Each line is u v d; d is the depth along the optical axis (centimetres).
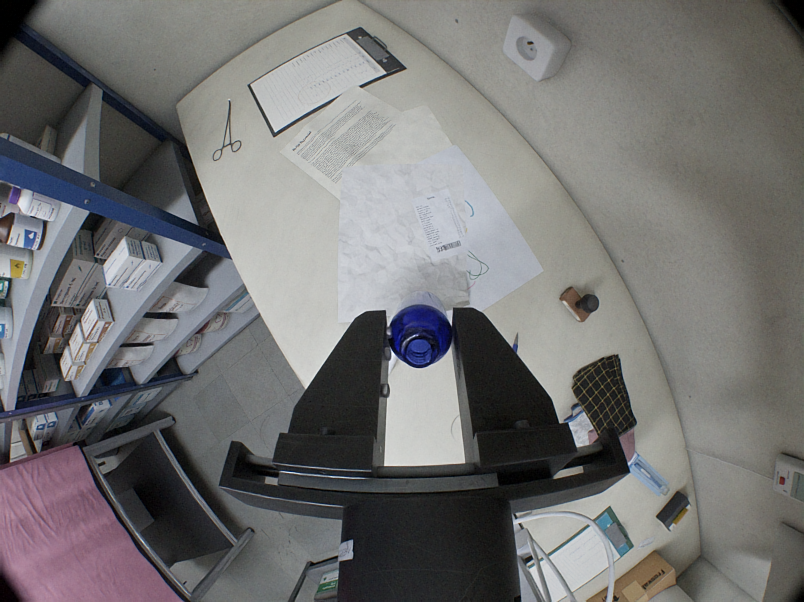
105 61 25.5
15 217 16.2
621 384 46.5
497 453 8.7
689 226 27.1
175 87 49.6
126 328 61.5
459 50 44.5
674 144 22.3
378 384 11.8
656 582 35.0
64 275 42.0
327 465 8.6
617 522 46.2
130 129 48.8
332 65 51.5
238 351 141.8
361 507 7.3
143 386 100.0
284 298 50.3
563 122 37.9
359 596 5.3
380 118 50.9
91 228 61.8
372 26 52.2
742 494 26.3
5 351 24.9
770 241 14.9
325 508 8.4
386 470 9.5
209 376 142.0
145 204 40.5
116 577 42.0
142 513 111.9
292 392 140.2
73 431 77.5
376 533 6.5
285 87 51.6
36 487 32.4
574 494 8.6
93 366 60.5
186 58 43.9
